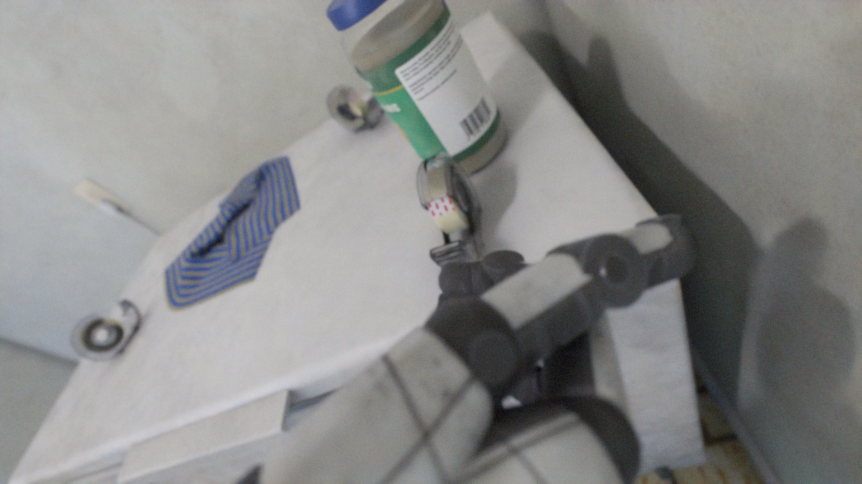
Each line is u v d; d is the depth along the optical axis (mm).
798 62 199
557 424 88
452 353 92
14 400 1306
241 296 481
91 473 504
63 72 708
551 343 102
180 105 770
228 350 420
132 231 1011
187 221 845
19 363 1357
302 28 682
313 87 761
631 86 454
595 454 84
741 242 365
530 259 269
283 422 321
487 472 80
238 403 363
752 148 276
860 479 350
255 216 597
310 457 80
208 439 359
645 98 429
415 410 83
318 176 578
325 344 336
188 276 585
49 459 509
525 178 321
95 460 460
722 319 537
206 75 730
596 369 106
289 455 83
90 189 898
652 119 439
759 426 608
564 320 102
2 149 813
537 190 305
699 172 383
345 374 325
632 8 355
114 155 842
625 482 87
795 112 218
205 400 387
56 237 1009
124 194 921
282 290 433
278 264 477
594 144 303
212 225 722
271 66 726
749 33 224
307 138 721
